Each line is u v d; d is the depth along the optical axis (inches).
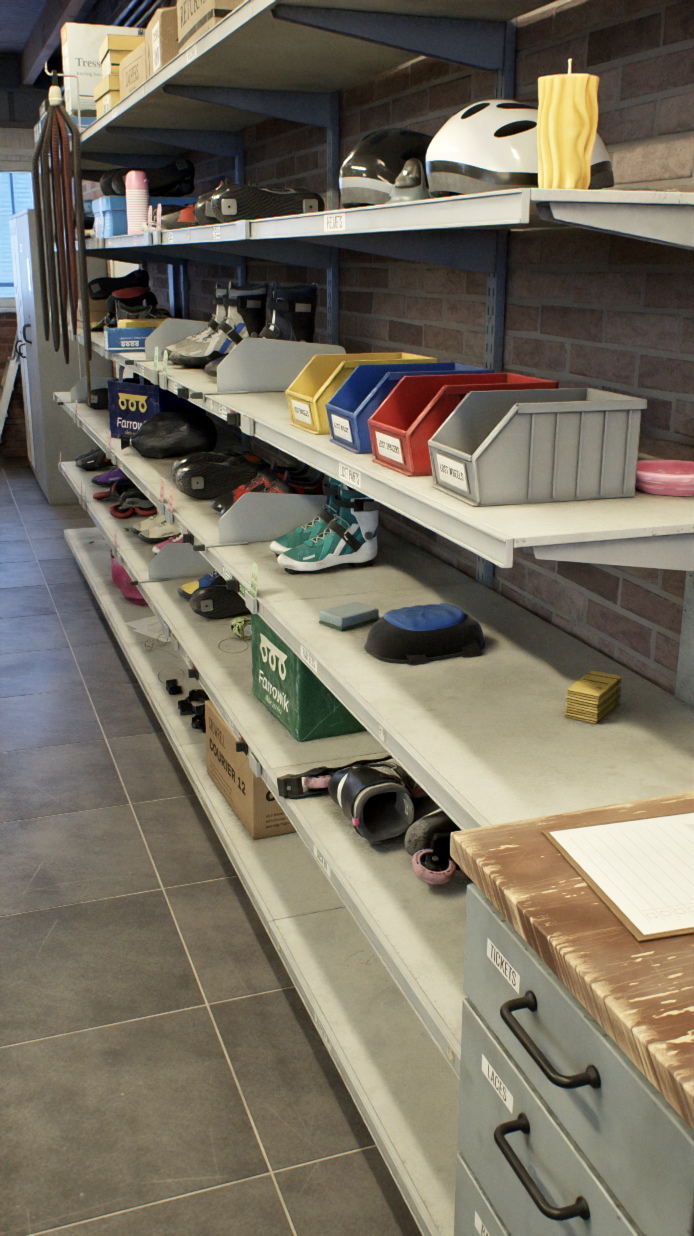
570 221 46.75
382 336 113.91
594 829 50.52
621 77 71.94
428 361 80.05
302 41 90.46
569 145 51.01
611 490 57.78
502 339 89.60
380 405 67.76
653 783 59.05
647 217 47.86
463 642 77.95
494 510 55.07
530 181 58.94
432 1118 75.71
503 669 75.47
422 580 96.44
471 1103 52.84
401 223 57.04
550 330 82.84
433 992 65.41
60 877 115.81
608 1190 41.81
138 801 132.16
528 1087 47.04
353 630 83.28
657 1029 37.63
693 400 68.21
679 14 65.84
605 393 59.94
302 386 83.00
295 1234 73.55
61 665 176.34
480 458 55.10
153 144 171.45
